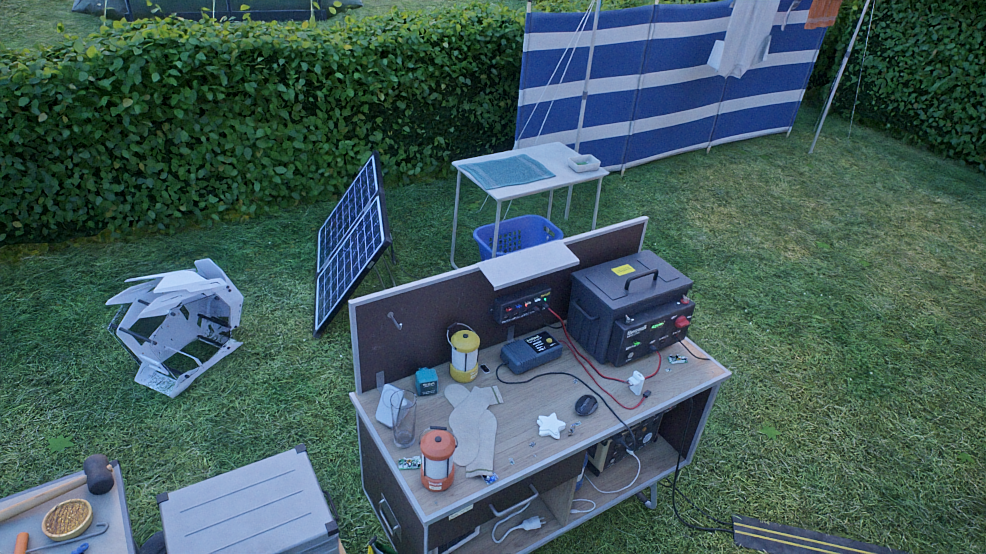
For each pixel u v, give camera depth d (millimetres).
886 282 3905
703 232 4252
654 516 2426
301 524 1585
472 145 4538
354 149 4025
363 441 1918
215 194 3743
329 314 3062
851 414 2923
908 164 5491
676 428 2279
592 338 2010
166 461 2482
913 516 2499
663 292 1960
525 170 3330
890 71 5635
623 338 1894
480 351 2028
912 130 5669
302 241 3839
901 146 5797
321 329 3098
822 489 2583
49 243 3421
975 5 5038
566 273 2058
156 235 3729
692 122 5023
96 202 3345
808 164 5335
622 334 1889
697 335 3352
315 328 3147
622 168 4847
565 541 2314
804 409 2953
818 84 6503
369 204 3300
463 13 4216
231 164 3720
